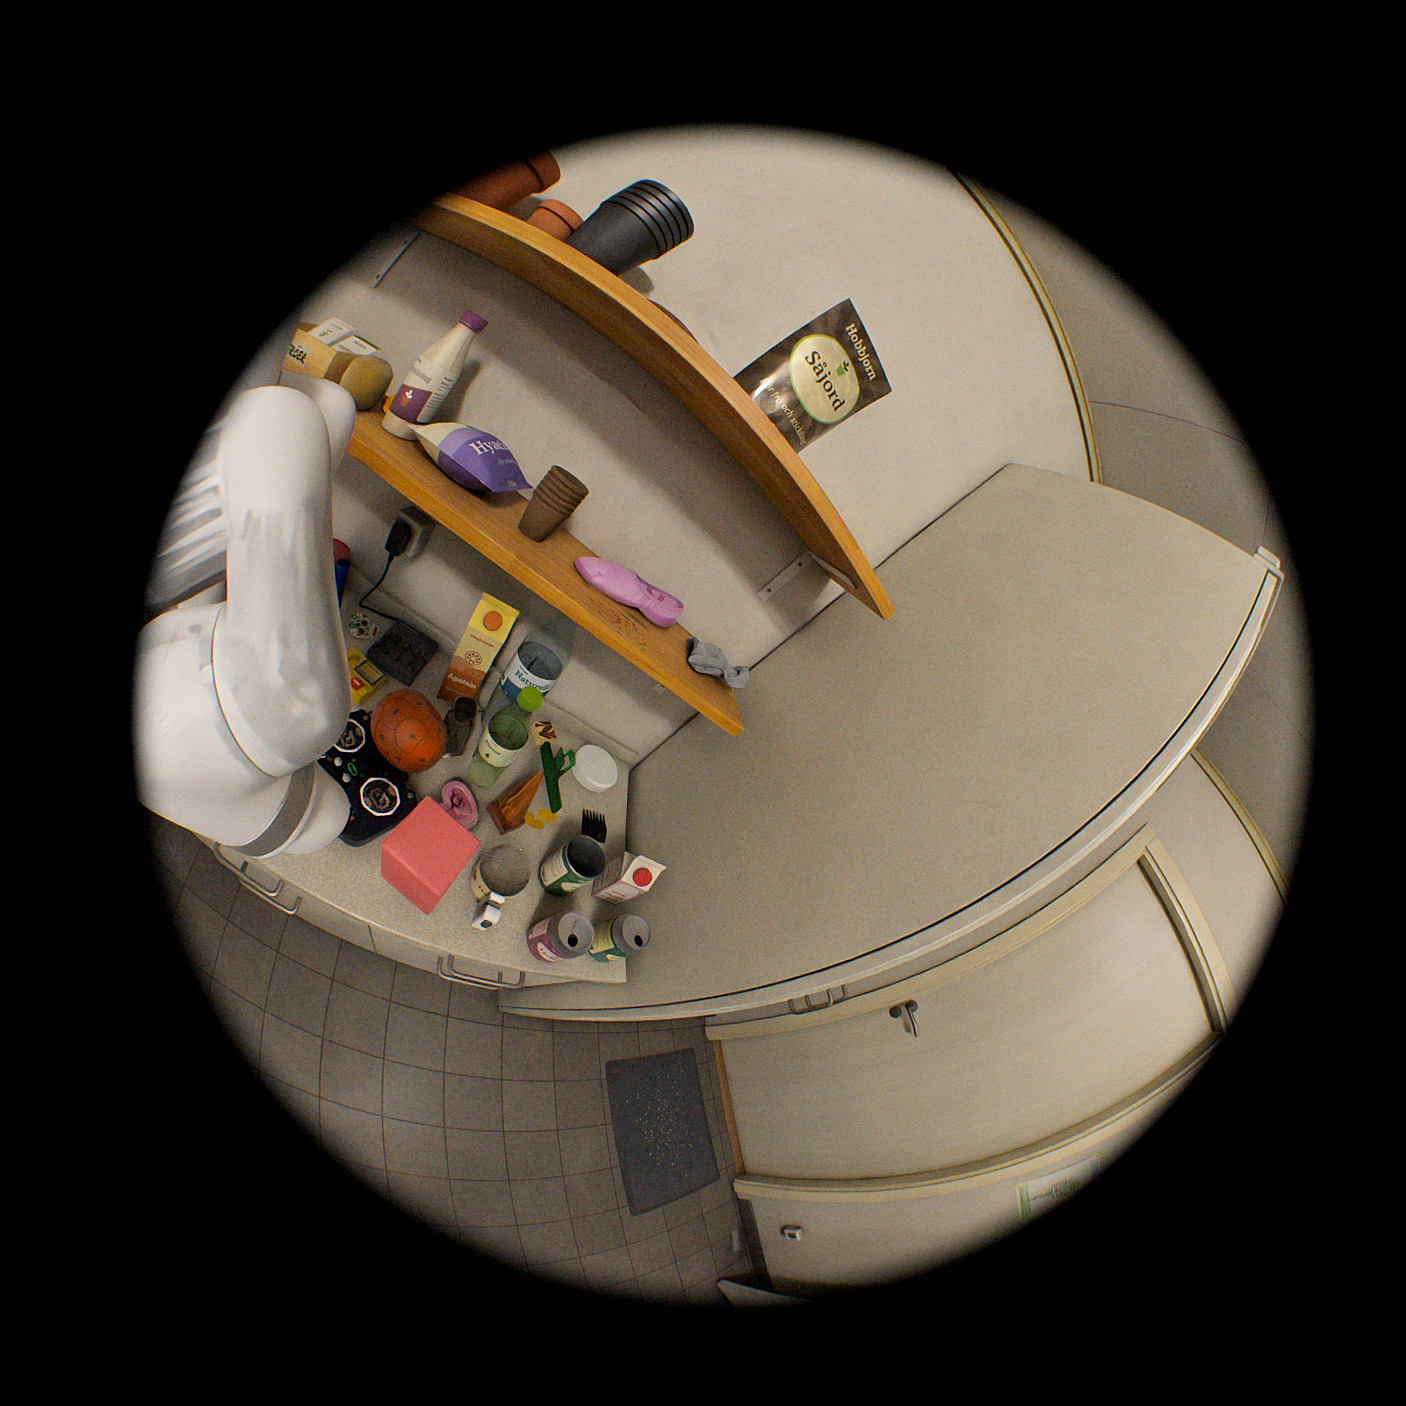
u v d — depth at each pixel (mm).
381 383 153
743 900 427
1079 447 389
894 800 359
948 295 218
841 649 550
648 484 454
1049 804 230
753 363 268
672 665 473
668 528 508
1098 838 197
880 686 456
